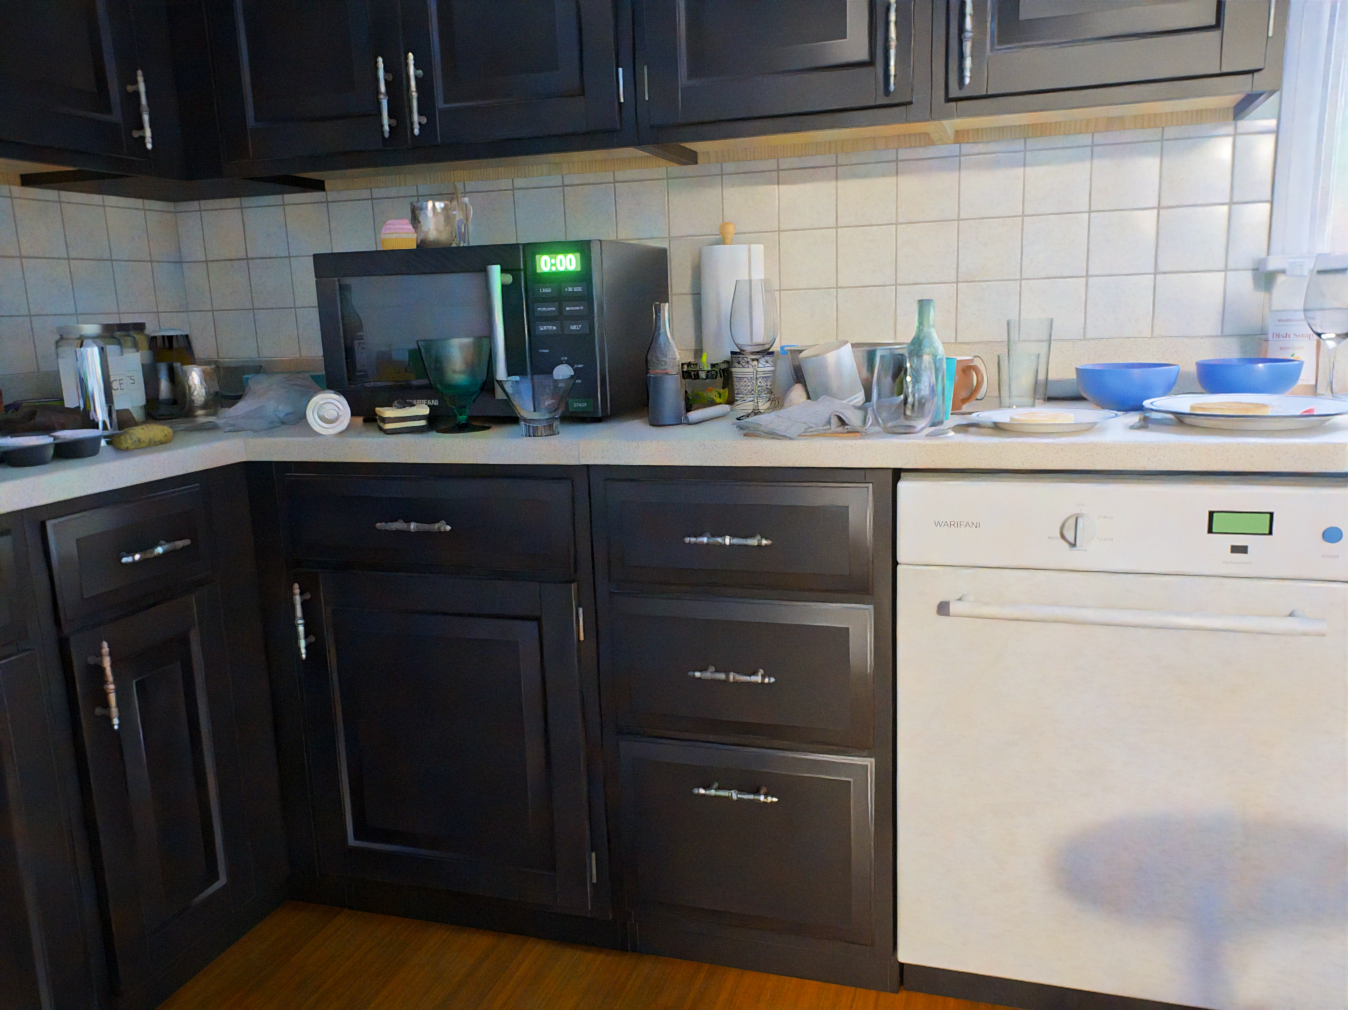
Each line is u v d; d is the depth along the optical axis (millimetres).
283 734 1944
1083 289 1951
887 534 1542
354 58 1940
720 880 1713
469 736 1802
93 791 1549
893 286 2049
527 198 2232
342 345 1897
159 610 1656
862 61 1692
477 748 1802
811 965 1801
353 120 1961
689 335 2186
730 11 1730
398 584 1782
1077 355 1960
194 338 2548
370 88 1947
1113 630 1460
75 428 1754
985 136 1945
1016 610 1434
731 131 1784
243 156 2043
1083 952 1562
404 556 1773
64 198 2210
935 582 1519
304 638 1860
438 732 1819
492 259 1779
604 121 1823
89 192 2246
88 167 1895
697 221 2135
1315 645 1390
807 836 1652
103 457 1600
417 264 1822
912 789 1591
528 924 1955
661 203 2150
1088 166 1909
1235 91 1561
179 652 1704
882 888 1654
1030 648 1498
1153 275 1914
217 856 1803
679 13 1754
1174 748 1467
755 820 1674
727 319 1983
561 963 1878
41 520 1476
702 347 2183
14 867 1440
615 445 1603
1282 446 1338
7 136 1725
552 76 1839
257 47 1993
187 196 2380
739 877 1702
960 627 1521
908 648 1550
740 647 1623
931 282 2027
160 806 1672
